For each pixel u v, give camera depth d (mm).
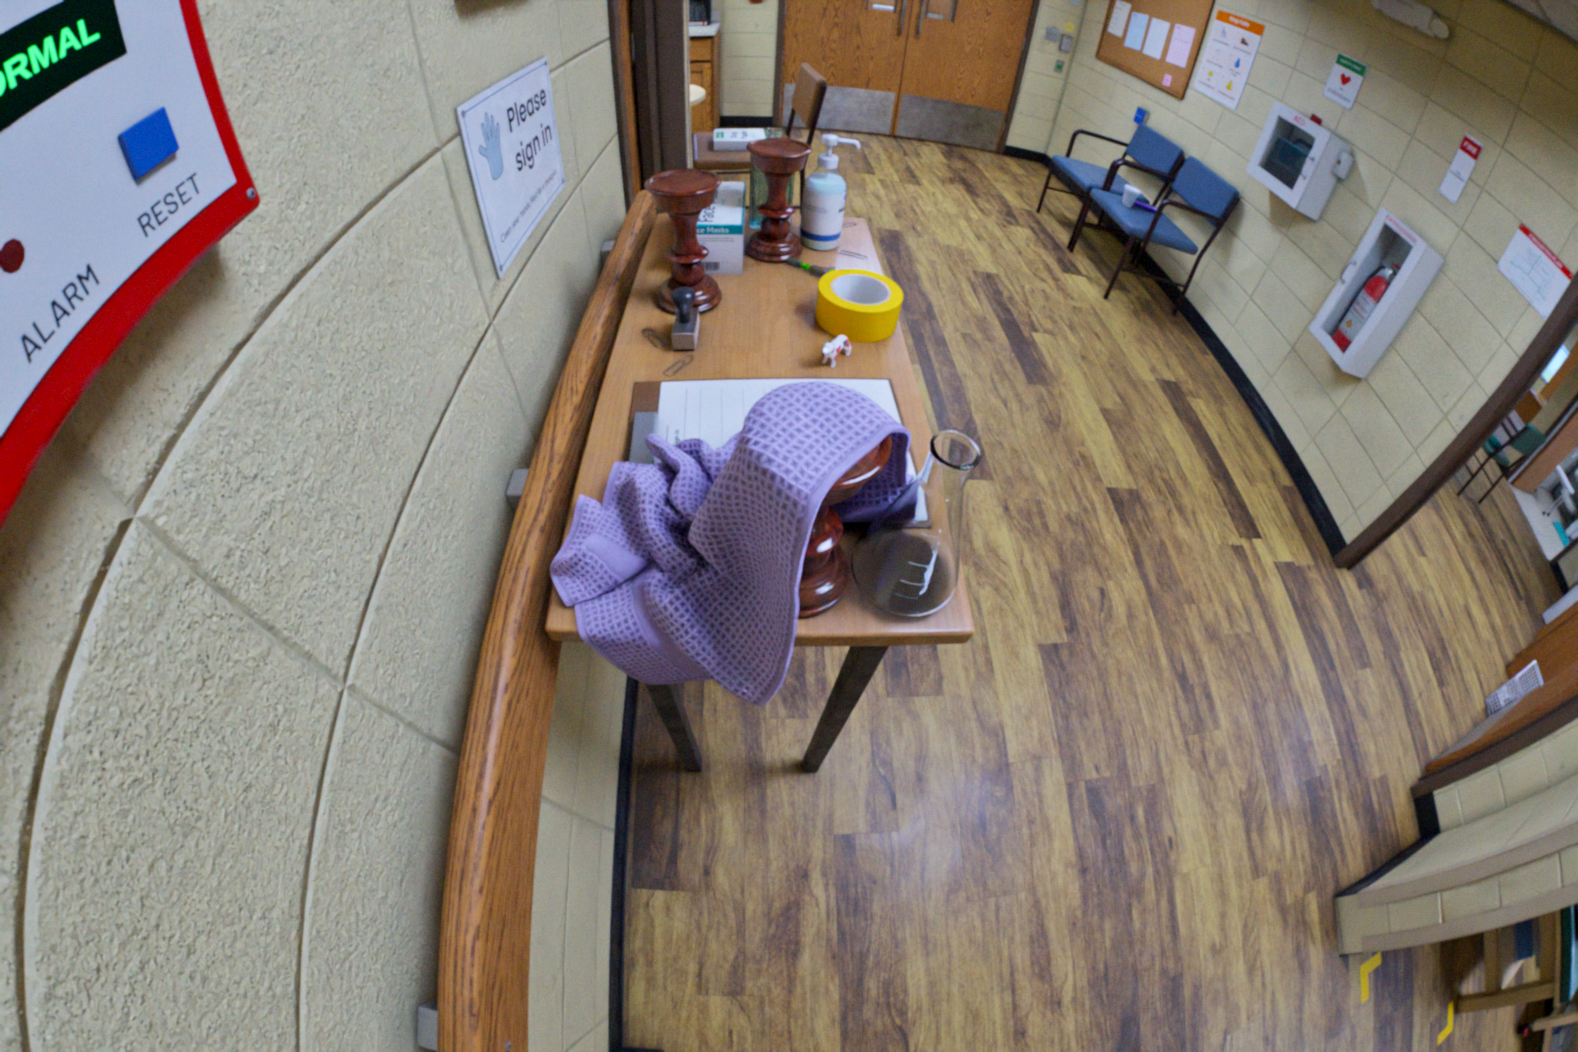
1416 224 1008
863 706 1377
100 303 93
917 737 1335
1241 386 2258
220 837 181
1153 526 1743
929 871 1151
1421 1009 624
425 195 370
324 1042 199
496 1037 304
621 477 560
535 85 522
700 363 702
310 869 248
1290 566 1679
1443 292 975
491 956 333
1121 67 2588
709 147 2346
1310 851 1082
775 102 3700
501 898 372
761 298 793
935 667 1441
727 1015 956
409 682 406
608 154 898
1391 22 649
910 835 1199
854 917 1091
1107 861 1143
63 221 64
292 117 197
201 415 189
